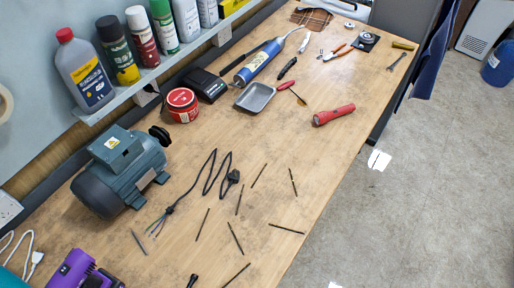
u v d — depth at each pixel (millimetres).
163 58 962
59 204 876
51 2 638
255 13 1405
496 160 1988
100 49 818
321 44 1354
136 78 877
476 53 2655
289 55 1306
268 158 975
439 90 2423
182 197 881
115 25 739
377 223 1733
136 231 829
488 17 2401
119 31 758
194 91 1131
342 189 1870
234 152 990
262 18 1461
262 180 924
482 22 2450
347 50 1304
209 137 1030
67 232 823
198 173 936
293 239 812
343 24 1455
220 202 880
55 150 863
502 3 2301
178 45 968
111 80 900
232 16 1099
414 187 1874
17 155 737
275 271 762
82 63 712
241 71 1156
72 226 834
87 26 750
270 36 1394
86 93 762
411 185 1883
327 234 1697
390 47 1342
